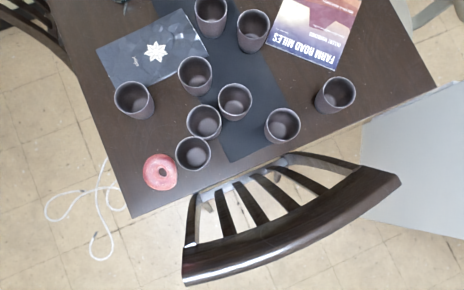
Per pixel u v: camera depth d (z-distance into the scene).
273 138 0.680
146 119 0.769
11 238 1.425
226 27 0.811
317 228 0.516
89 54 0.789
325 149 1.553
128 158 0.752
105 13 0.808
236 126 0.771
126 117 0.767
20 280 1.398
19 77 1.545
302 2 0.832
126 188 0.740
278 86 0.792
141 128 0.764
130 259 1.432
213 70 0.791
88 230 1.444
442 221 0.921
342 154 1.553
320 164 0.786
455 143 0.914
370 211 1.367
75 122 1.522
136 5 0.815
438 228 0.934
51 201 1.458
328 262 1.467
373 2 0.846
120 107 0.680
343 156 1.551
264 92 0.788
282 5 0.828
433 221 0.960
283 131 0.767
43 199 1.458
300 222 0.556
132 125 0.765
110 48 0.792
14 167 1.475
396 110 1.270
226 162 0.760
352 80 0.808
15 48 1.568
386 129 1.329
